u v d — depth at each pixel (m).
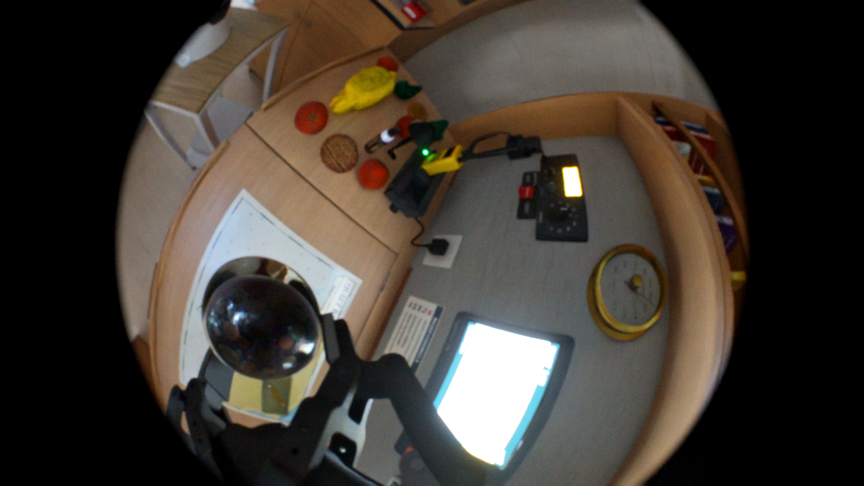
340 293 0.326
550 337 0.194
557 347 0.180
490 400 0.186
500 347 0.227
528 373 0.183
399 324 0.378
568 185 0.297
